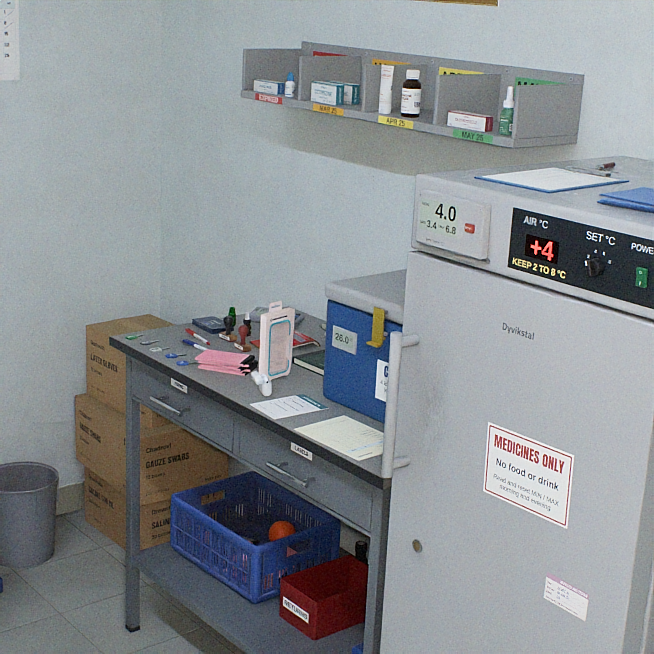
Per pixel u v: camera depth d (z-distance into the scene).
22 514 3.649
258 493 3.500
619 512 1.856
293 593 2.980
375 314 2.573
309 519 3.330
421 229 2.090
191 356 3.023
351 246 3.277
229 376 2.889
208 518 3.192
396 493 2.275
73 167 3.793
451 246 2.037
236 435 2.802
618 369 1.816
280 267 3.551
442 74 2.900
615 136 2.536
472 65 2.819
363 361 2.646
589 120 2.583
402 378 2.212
